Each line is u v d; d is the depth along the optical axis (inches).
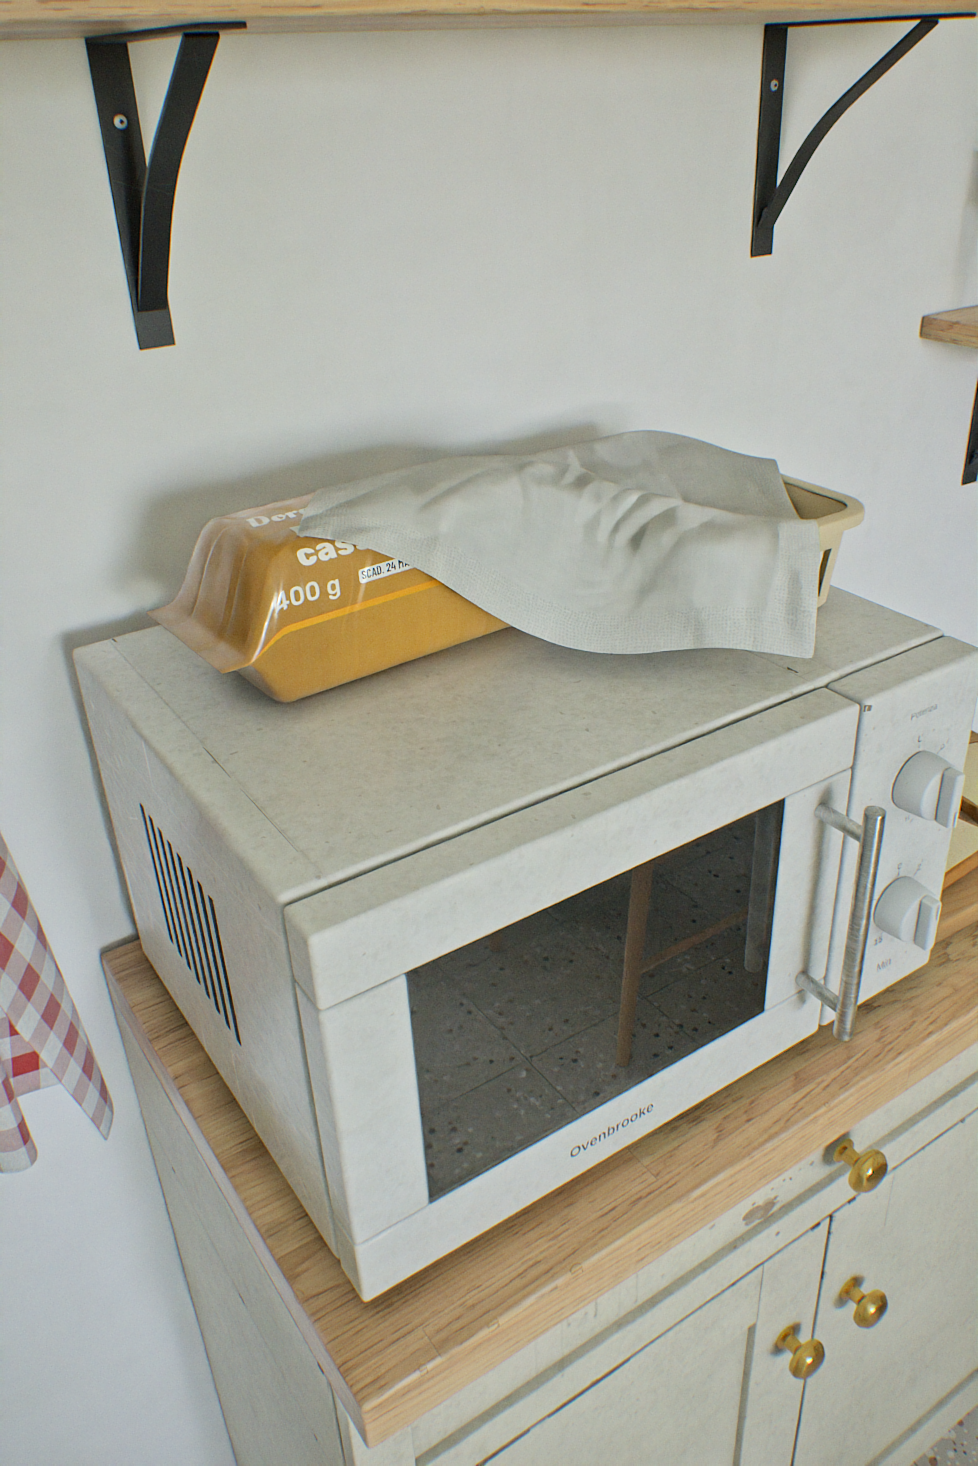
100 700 28.60
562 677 27.65
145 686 27.92
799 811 26.50
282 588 24.83
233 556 25.57
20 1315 39.97
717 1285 32.62
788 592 26.77
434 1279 25.65
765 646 26.51
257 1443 40.31
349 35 29.70
